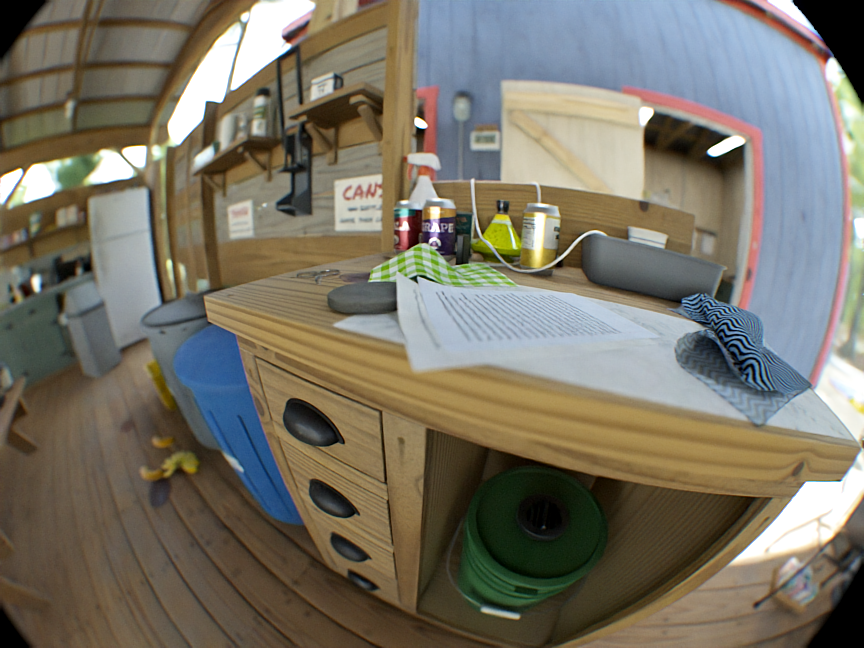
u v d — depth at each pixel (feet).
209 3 2.670
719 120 2.457
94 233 4.632
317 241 3.094
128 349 6.537
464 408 0.546
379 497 1.020
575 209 1.798
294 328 0.723
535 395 0.464
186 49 3.858
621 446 0.408
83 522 1.421
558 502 1.557
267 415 1.254
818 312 1.998
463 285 1.103
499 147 5.412
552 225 1.343
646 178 9.505
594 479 2.442
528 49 4.019
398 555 1.193
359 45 1.947
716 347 0.577
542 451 0.601
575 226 1.844
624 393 0.410
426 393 0.578
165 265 7.613
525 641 1.301
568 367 0.502
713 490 0.383
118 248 5.628
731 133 2.475
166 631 0.916
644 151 9.002
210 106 3.134
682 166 8.153
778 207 2.275
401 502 0.954
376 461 0.922
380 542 1.216
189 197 4.568
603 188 4.424
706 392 0.380
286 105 2.624
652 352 0.562
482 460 2.658
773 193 2.253
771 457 0.223
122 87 3.586
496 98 4.935
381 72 2.006
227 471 3.293
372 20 1.754
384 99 1.854
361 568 1.619
